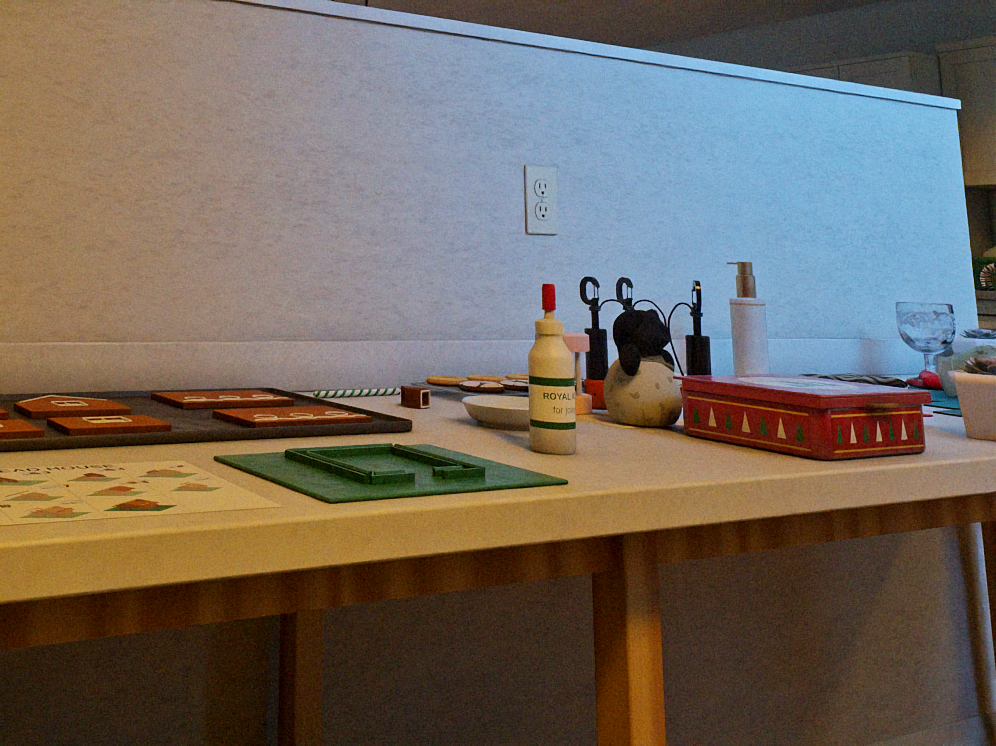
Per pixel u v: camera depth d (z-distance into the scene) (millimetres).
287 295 1647
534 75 1944
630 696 1003
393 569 926
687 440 1256
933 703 2149
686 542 1079
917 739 2105
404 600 1652
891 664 2113
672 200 2050
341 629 1597
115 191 1549
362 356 1656
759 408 1208
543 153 1924
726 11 7130
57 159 1518
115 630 811
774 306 2129
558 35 8027
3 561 716
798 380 1302
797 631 2014
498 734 1688
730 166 2137
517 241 1865
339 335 1676
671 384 1352
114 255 1533
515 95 1916
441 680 1658
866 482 1109
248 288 1619
